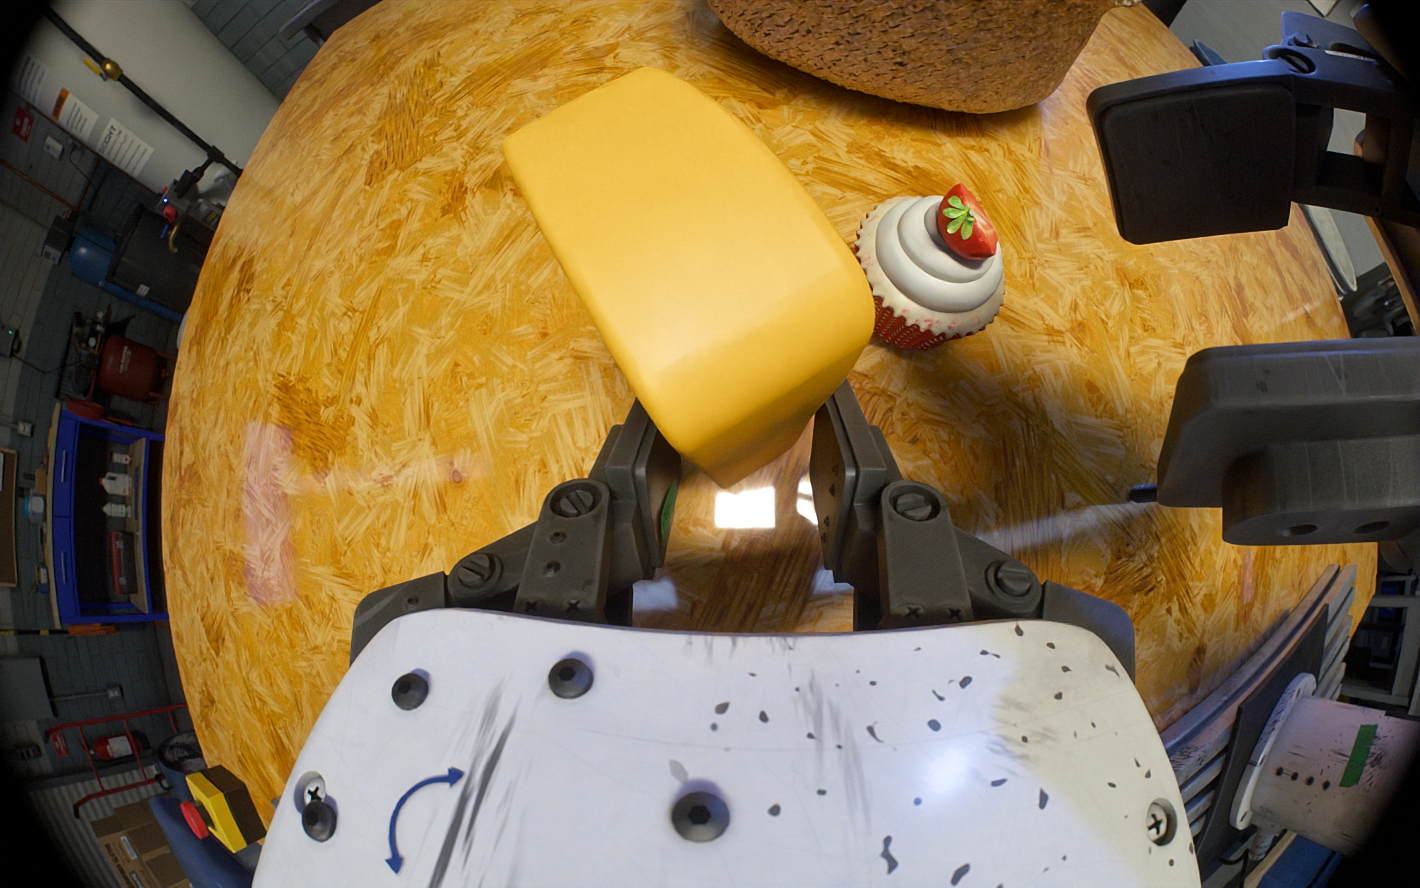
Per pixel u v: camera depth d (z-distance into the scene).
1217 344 0.168
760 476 0.182
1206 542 0.146
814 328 0.050
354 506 0.197
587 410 0.194
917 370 0.185
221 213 0.739
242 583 0.195
